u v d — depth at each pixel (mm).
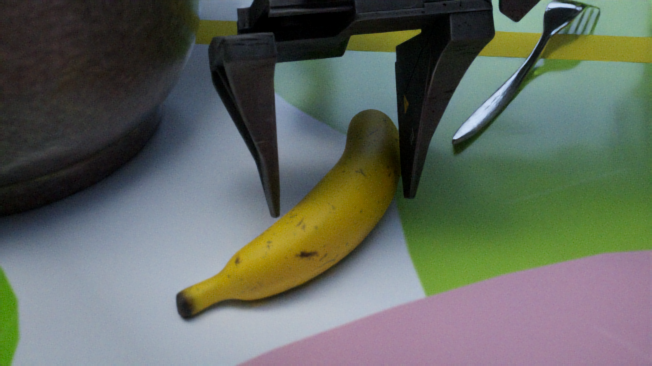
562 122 580
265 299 458
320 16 487
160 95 529
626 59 641
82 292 465
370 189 474
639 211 507
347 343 433
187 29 534
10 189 507
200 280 470
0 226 509
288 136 574
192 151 563
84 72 469
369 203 472
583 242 487
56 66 457
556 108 593
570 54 649
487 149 558
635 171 537
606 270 470
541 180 532
